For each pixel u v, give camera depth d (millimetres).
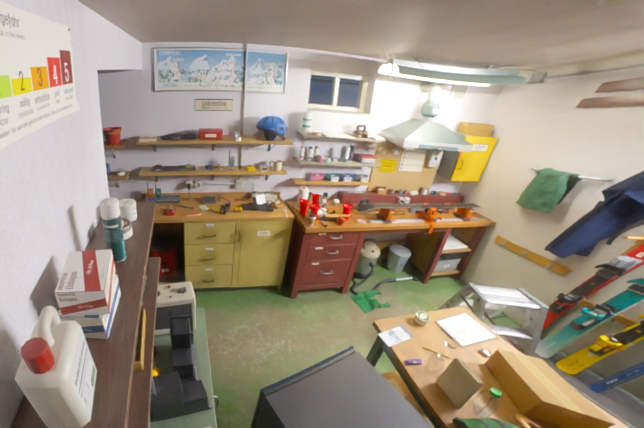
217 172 2714
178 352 1276
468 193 3091
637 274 1970
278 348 2462
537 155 2401
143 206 1292
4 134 495
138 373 899
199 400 1080
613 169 2038
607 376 2116
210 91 2549
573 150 2201
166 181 2924
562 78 2267
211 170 2762
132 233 1081
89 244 1017
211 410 1138
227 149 2818
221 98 2585
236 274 2953
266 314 2830
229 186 3000
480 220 2781
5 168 507
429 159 2933
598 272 2004
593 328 2144
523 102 2492
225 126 2711
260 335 2597
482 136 2676
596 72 2108
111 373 578
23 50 535
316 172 2968
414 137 2475
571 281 2225
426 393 1255
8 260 515
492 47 1337
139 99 2532
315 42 1875
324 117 2722
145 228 1123
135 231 1102
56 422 439
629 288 1900
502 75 2089
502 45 1290
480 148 2721
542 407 1124
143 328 1019
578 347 2218
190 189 2984
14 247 540
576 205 2188
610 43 1458
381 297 2992
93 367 545
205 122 2680
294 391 1282
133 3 909
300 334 2595
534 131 2419
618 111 2030
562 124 2257
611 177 2040
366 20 994
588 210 2135
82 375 469
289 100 2628
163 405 1031
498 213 2736
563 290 2269
